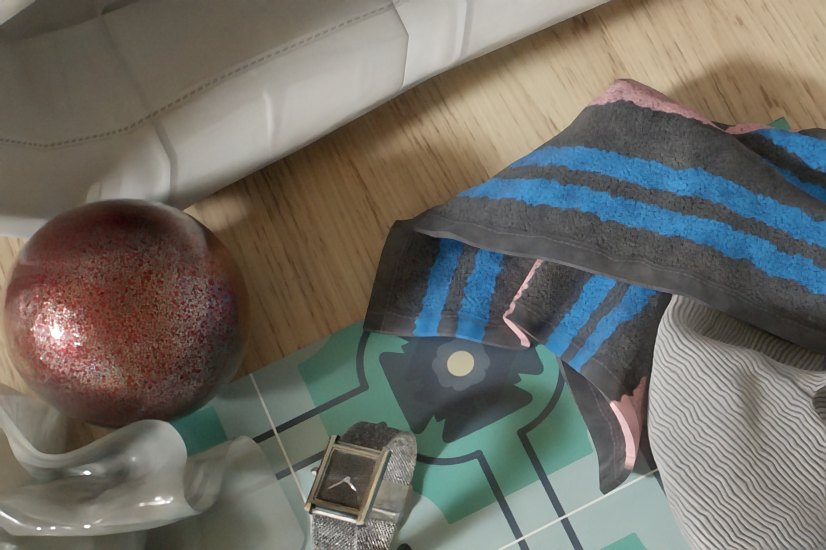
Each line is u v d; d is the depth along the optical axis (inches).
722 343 23.74
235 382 25.72
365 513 22.67
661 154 25.05
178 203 25.53
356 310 26.15
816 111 27.12
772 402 23.54
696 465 22.90
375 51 25.53
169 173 25.17
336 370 25.71
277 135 25.38
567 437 25.08
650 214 24.79
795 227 25.04
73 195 24.59
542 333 24.82
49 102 24.44
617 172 25.05
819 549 22.72
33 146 24.13
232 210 26.97
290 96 25.29
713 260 24.48
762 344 25.13
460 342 25.79
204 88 24.98
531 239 24.78
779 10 27.93
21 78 24.41
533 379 25.48
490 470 24.94
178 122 24.95
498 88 27.61
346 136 27.40
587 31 27.96
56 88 24.55
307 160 27.26
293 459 25.17
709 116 27.19
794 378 23.77
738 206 24.79
